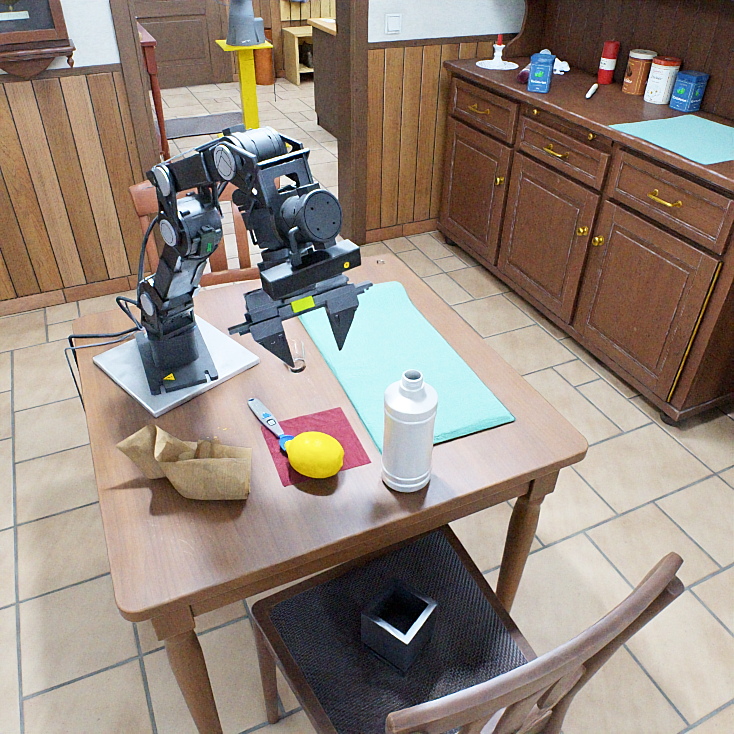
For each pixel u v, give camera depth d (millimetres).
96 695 1470
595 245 2256
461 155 2953
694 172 1825
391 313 1419
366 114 2948
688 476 2057
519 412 1168
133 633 1598
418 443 942
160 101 3830
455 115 2913
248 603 1673
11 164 2450
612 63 2513
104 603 1664
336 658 1071
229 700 1469
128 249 2842
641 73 2382
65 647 1563
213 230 959
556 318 2623
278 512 974
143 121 2559
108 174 2628
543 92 2422
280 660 1083
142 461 995
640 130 2063
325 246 750
